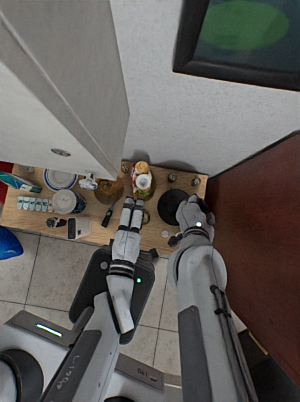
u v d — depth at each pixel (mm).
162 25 201
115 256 429
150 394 504
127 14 196
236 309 443
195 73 230
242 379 183
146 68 263
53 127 146
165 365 1475
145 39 220
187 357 204
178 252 325
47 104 116
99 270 1280
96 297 377
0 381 442
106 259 1286
